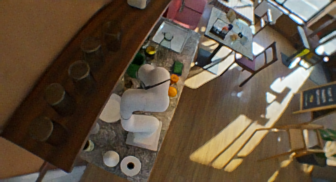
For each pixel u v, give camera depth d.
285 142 2.297
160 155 1.784
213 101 2.264
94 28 0.551
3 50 0.291
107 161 0.809
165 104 0.560
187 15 2.244
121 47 0.543
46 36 0.398
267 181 1.928
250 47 1.868
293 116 2.600
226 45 1.748
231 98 2.369
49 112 0.395
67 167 0.351
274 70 2.986
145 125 0.700
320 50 2.464
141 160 0.900
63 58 0.472
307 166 2.206
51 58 0.464
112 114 0.953
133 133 0.935
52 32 0.415
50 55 0.452
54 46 0.453
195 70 2.416
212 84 2.386
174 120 2.006
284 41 3.698
